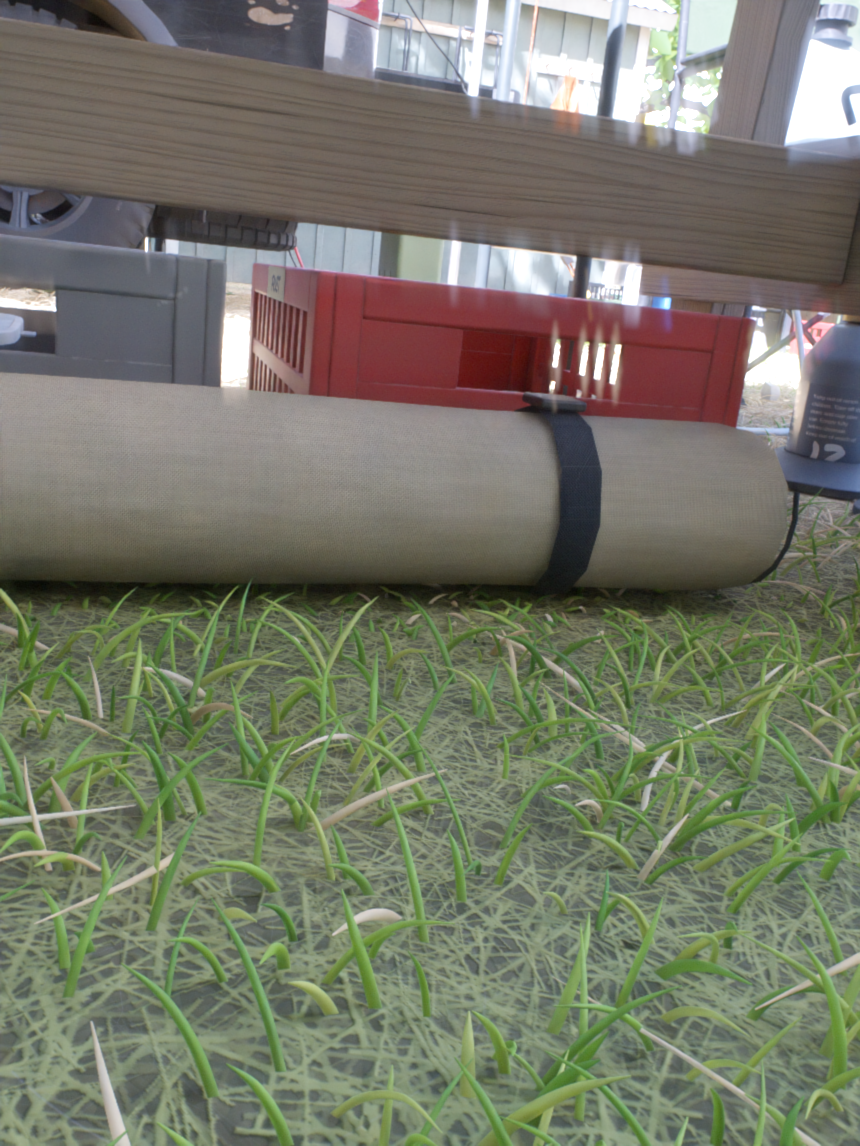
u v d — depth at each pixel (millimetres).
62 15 3332
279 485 502
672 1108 231
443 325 633
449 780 374
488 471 537
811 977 253
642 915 285
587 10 6886
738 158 721
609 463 561
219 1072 227
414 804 332
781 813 319
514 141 679
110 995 247
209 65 620
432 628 472
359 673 465
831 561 773
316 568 532
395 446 526
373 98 649
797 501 594
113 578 513
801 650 566
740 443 596
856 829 370
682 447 582
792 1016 267
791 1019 265
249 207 649
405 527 526
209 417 501
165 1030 238
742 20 985
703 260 737
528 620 568
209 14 3105
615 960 281
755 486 584
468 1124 221
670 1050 237
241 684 429
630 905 283
